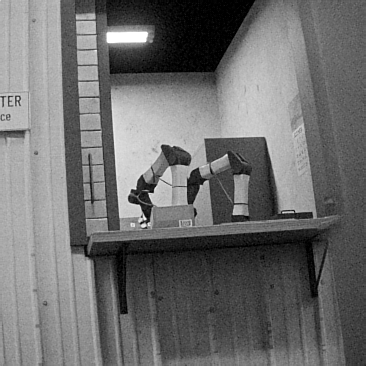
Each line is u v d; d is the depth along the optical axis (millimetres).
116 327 2599
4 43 2820
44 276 2604
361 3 76
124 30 4602
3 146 2707
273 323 2711
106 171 2916
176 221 2479
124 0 4267
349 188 82
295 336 2713
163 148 3022
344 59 82
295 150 3850
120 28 4601
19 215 2648
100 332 2580
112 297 2629
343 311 85
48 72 2820
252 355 2660
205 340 2648
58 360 2529
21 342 2522
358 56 78
